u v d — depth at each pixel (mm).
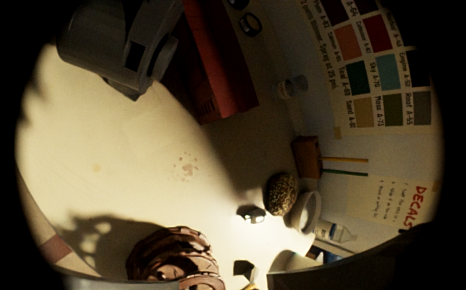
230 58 158
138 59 90
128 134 161
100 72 66
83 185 129
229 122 250
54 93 101
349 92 286
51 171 105
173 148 195
